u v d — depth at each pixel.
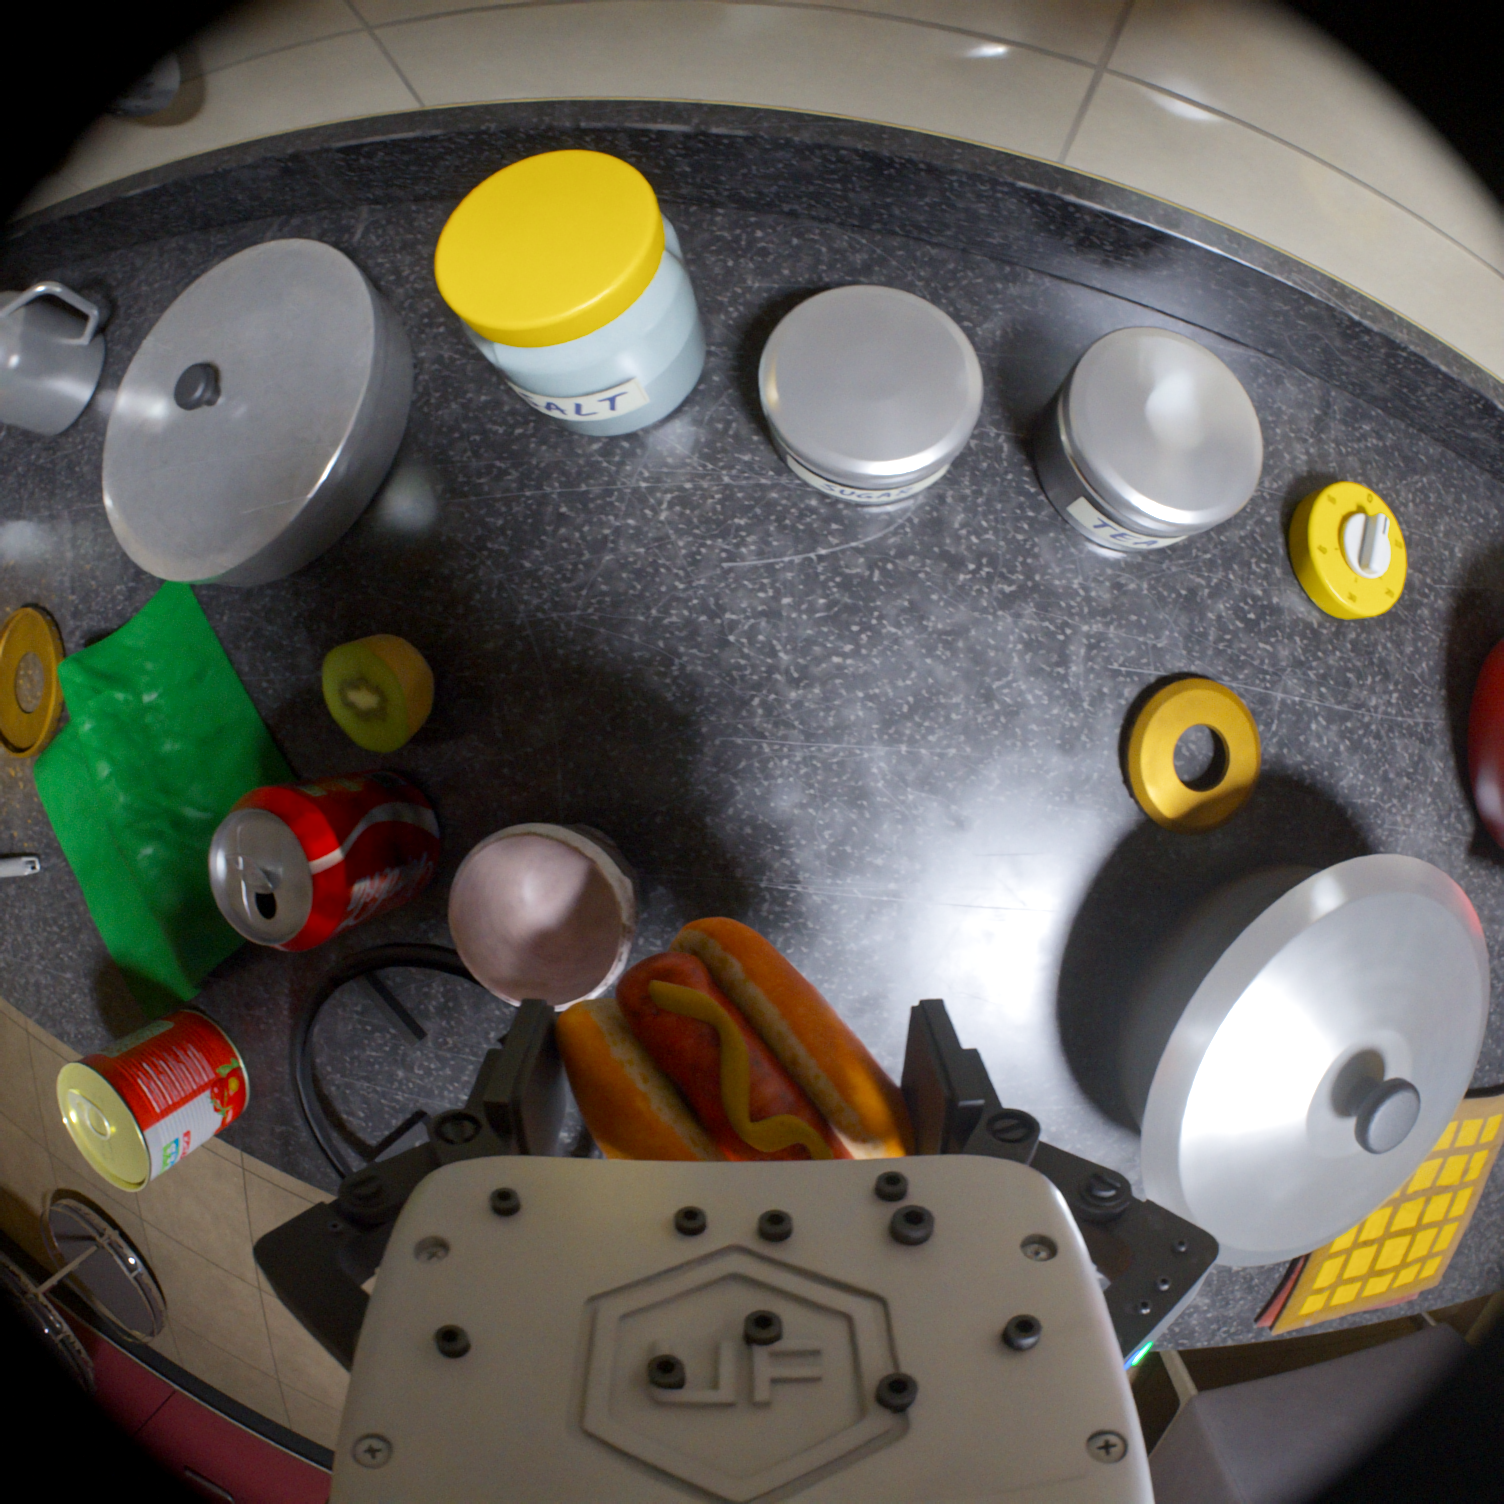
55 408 0.348
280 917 0.271
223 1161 1.356
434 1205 0.100
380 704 0.334
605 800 0.368
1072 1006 0.361
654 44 0.236
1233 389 0.274
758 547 0.356
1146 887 0.355
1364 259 0.237
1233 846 0.351
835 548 0.354
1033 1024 0.363
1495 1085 0.346
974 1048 0.173
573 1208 0.102
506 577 0.364
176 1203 1.383
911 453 0.300
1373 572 0.300
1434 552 0.332
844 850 0.363
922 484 0.330
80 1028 0.404
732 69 0.250
